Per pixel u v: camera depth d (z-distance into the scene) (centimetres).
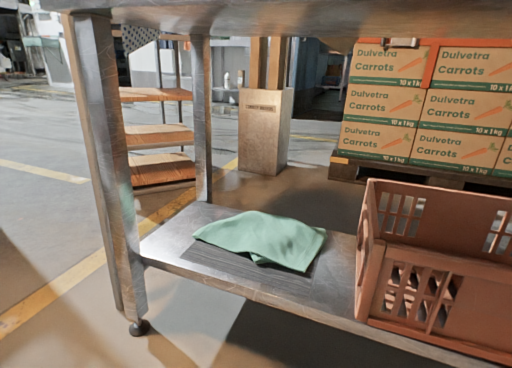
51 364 64.3
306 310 54.4
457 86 138.1
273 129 164.5
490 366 44.8
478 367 45.6
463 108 140.2
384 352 69.9
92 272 92.0
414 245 71.0
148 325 73.6
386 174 185.6
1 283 86.2
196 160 88.1
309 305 54.2
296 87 348.8
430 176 152.4
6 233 110.1
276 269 63.2
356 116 159.3
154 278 90.5
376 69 147.9
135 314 68.6
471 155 145.7
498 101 134.4
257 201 143.0
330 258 67.6
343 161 165.1
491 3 28.0
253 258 64.6
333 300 55.6
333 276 61.9
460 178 146.5
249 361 66.6
